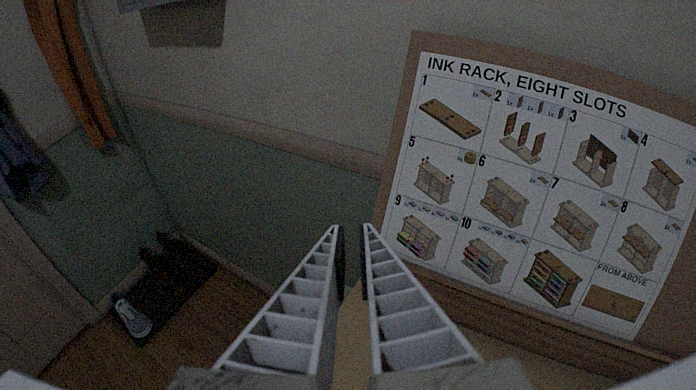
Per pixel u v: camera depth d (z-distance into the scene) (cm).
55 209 109.2
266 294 150.6
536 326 41.6
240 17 61.6
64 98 100.8
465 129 41.2
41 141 96.6
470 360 5.8
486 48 37.9
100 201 128.5
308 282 9.6
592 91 32.1
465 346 6.1
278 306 8.8
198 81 82.5
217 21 65.5
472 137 40.9
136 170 141.8
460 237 43.9
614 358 36.0
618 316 33.5
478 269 43.2
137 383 114.8
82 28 96.9
